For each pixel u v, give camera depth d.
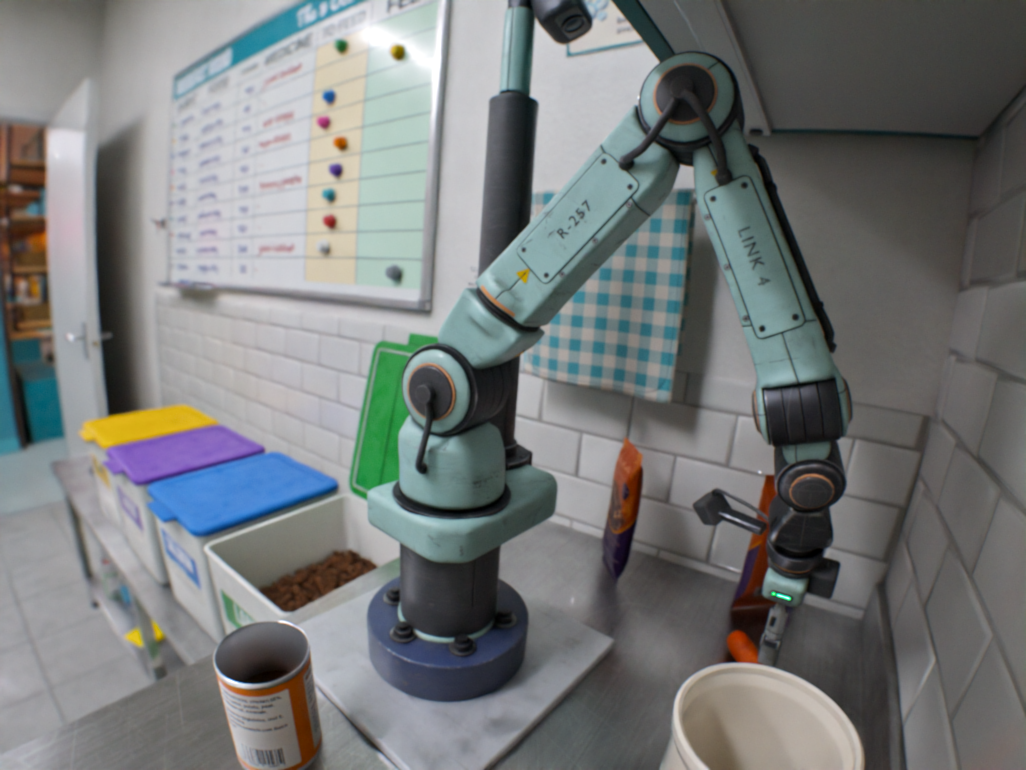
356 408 1.086
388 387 0.935
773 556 0.362
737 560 0.666
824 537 0.330
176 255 1.536
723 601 0.624
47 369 3.317
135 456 0.993
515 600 0.525
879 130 0.466
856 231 0.530
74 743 0.321
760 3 0.284
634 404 0.724
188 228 1.457
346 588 0.606
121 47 1.799
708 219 0.308
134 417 1.244
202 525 0.753
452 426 0.415
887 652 0.432
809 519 0.328
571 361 0.697
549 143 0.740
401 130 0.885
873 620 0.513
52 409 3.097
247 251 1.251
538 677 0.469
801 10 0.282
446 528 0.407
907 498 0.532
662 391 0.631
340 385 1.106
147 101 1.633
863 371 0.550
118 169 1.890
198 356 1.545
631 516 0.627
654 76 0.299
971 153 0.442
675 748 0.270
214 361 1.473
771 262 0.292
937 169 0.467
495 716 0.417
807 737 0.289
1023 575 0.225
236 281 1.304
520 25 0.453
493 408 0.442
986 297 0.381
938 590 0.358
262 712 0.319
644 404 0.715
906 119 0.420
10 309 3.868
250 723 0.320
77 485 1.328
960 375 0.427
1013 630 0.217
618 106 0.670
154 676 1.135
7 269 2.961
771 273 0.293
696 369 0.670
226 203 1.292
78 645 1.402
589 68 0.683
